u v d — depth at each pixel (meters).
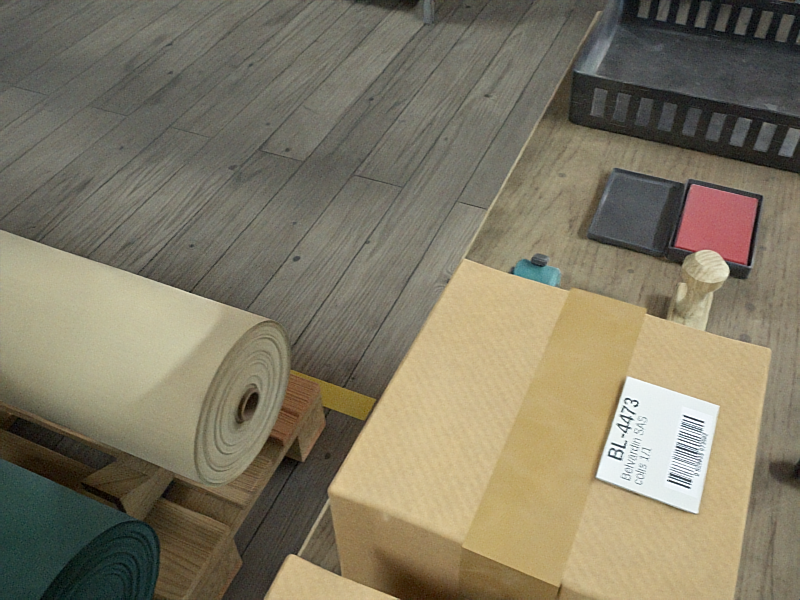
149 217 2.069
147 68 2.626
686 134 0.793
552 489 0.382
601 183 0.765
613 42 0.959
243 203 2.107
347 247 1.976
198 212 2.082
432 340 0.452
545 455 0.396
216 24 2.847
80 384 1.142
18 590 0.867
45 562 0.888
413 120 2.386
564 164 0.788
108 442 1.192
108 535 0.955
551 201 0.746
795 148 0.754
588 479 0.386
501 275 0.490
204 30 2.815
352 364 1.705
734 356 0.441
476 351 0.446
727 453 0.396
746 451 0.397
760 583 0.480
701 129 0.780
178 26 2.839
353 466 0.393
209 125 2.377
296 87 2.529
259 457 1.375
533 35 2.763
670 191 0.751
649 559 0.356
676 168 0.782
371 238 2.000
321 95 2.493
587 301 0.472
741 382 0.428
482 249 0.699
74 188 2.161
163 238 2.008
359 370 1.693
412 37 2.762
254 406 1.233
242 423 1.224
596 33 0.865
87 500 1.017
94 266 1.270
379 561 0.419
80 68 2.630
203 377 1.091
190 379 1.094
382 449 0.400
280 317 1.807
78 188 2.161
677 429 0.403
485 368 0.437
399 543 0.392
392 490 0.383
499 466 0.391
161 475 1.304
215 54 2.689
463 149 2.275
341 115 2.409
